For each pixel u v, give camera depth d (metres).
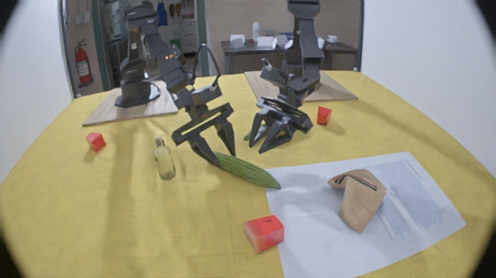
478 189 0.390
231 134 0.538
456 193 0.403
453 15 0.492
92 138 0.615
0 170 0.454
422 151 0.566
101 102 0.944
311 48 0.545
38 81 0.723
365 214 0.364
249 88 1.001
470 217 0.328
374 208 0.358
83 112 0.895
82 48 2.027
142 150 0.625
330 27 2.361
